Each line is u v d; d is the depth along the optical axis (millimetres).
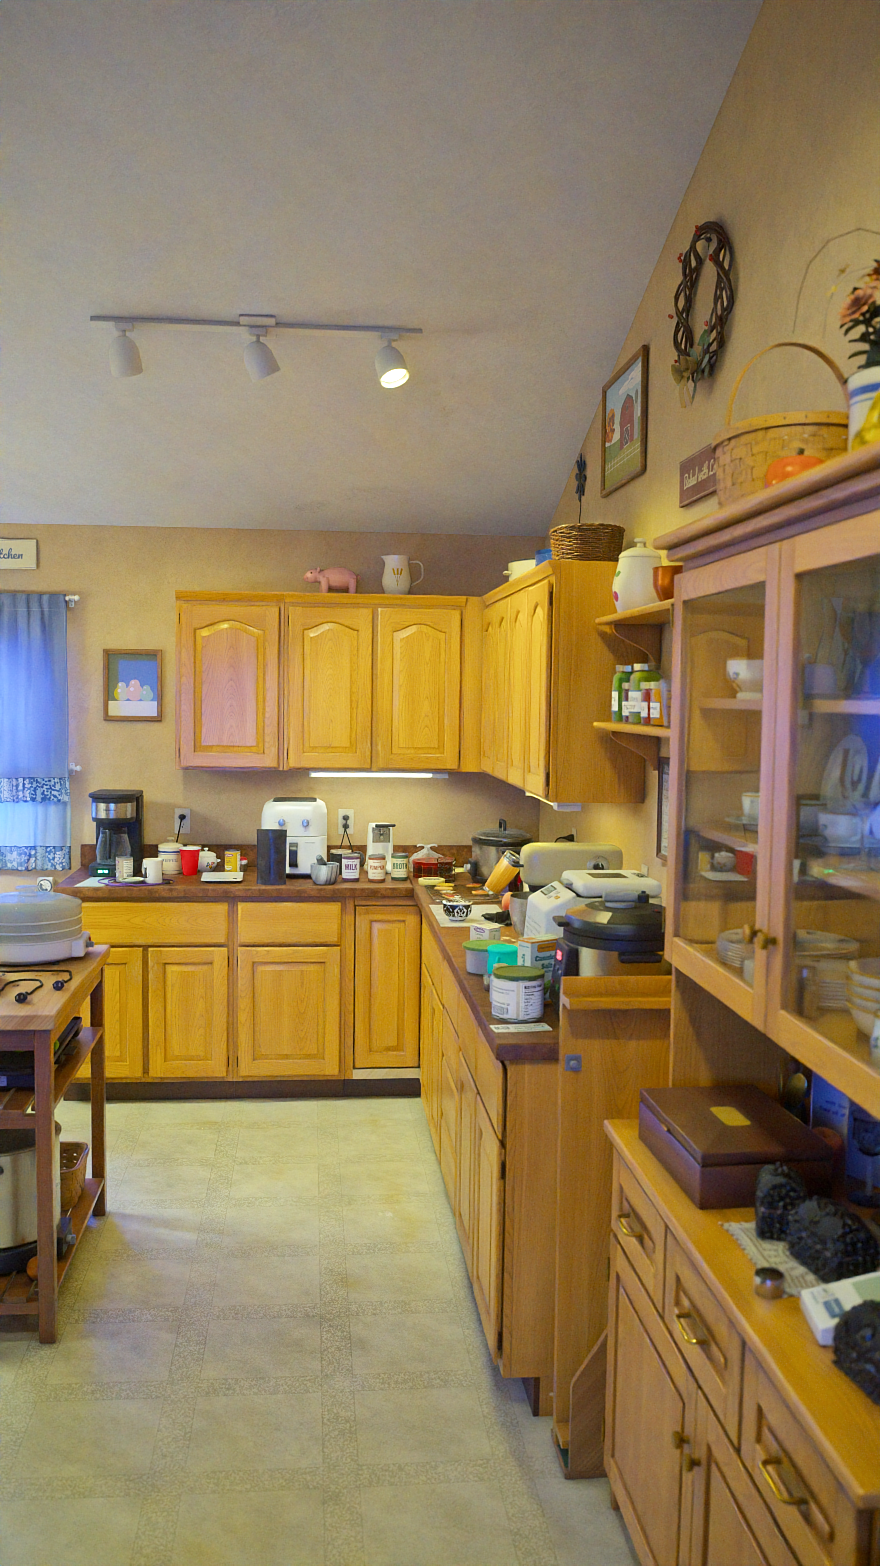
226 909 5133
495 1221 2947
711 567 2249
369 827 5591
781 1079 2478
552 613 3968
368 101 3252
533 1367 2954
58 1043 3511
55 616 5501
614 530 4042
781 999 1907
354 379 4509
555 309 4132
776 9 2879
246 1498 2639
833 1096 2419
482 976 3565
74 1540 2491
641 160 3476
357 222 3704
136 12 2963
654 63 3145
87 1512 2580
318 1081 5313
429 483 5272
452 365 4436
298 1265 3743
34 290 3975
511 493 5372
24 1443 2816
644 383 3997
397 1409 2987
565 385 4572
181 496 5338
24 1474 2702
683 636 2438
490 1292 3044
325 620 5383
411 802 5803
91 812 5344
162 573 5621
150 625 5631
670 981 2810
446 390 4590
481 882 5249
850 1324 1597
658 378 3883
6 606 5464
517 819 5859
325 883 5212
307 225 3712
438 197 3608
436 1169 4525
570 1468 2718
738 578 2106
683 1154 2214
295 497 5369
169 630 5641
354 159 3454
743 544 2141
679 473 3590
